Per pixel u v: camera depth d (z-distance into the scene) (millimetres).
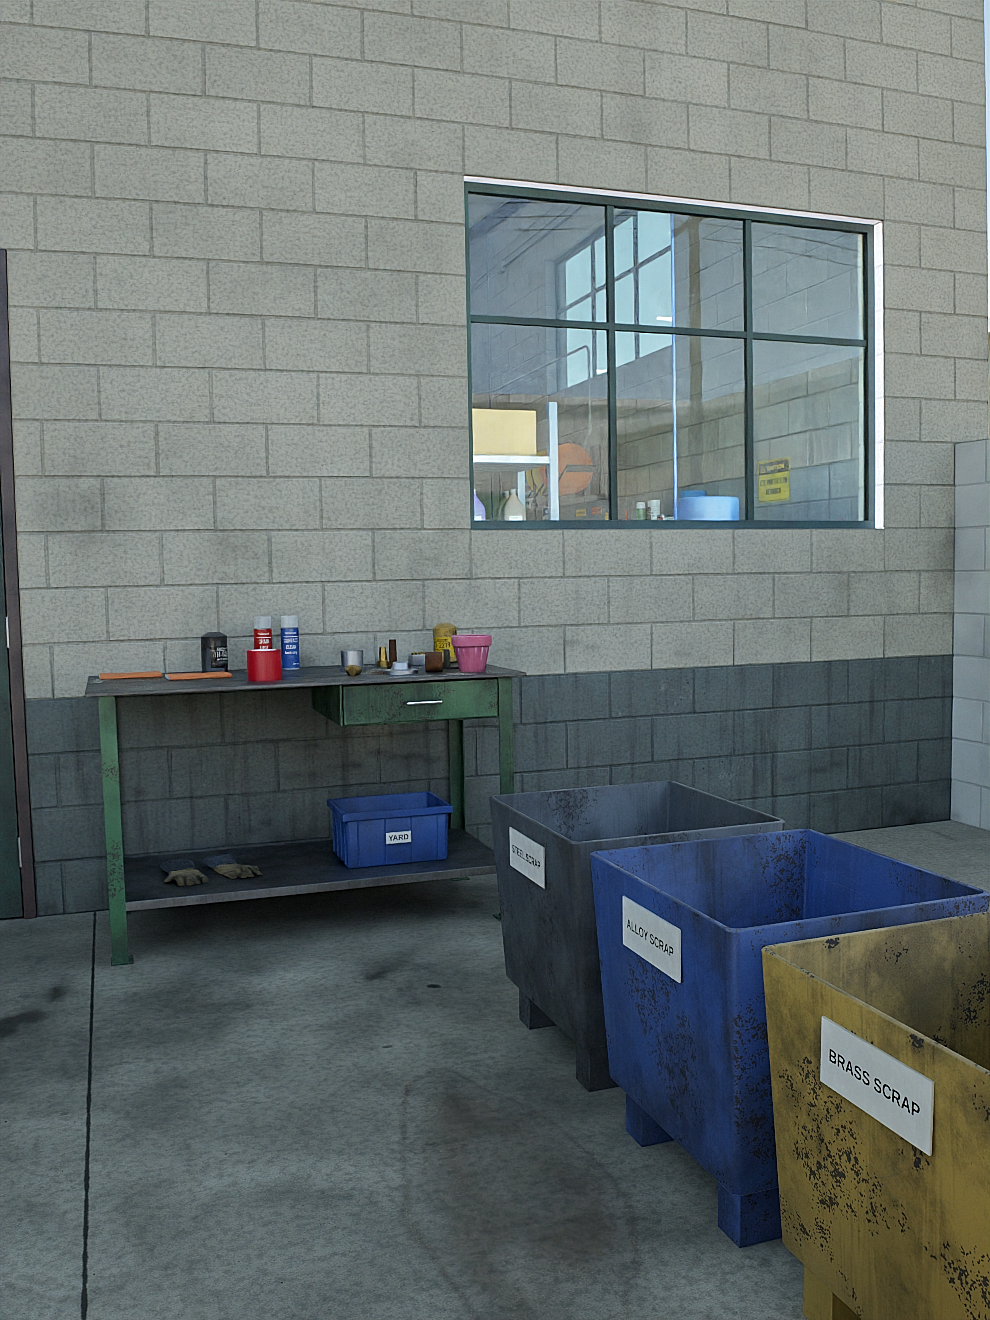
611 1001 2398
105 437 4063
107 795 3536
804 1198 1732
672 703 4877
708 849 2525
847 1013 1578
